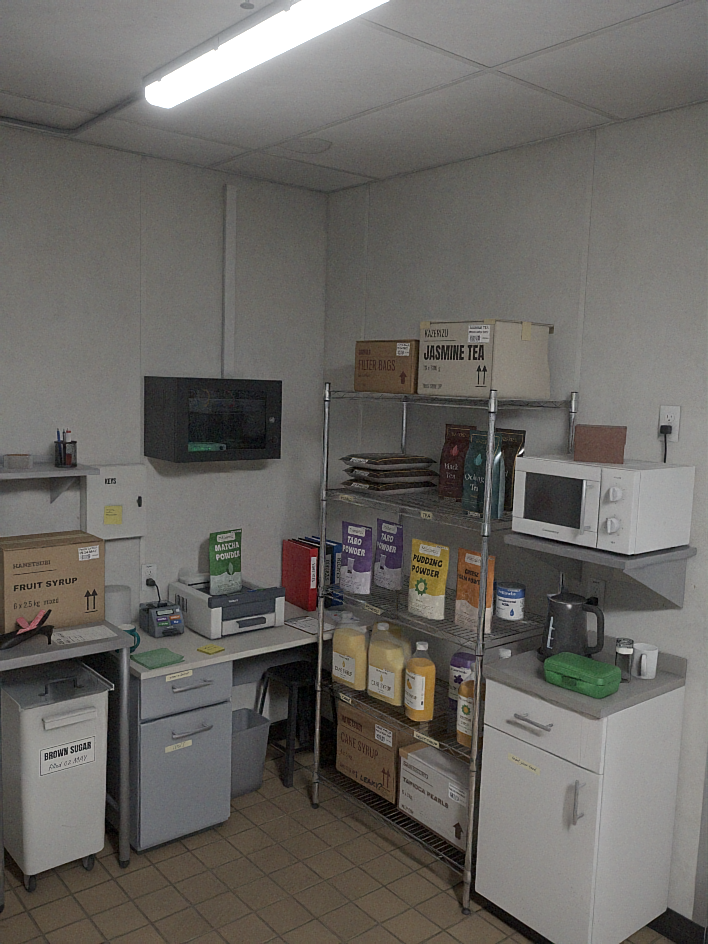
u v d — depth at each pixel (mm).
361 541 3346
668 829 2736
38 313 3222
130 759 3141
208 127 3010
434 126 2907
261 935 2733
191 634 3471
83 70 2477
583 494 2476
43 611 2897
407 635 3731
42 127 3013
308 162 3443
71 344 3316
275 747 4115
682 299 2646
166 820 3172
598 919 2522
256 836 3317
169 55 2337
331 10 1844
